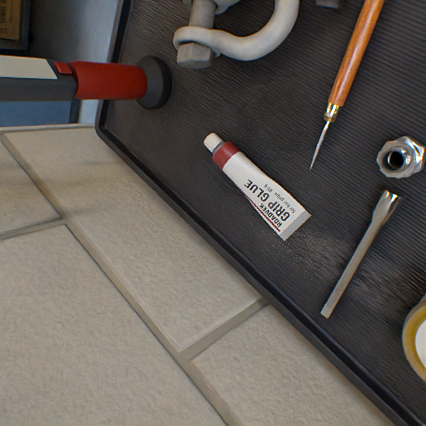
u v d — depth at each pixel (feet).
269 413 1.171
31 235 1.406
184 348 1.259
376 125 1.072
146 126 1.754
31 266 1.296
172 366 1.182
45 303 1.203
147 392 1.090
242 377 1.239
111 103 1.908
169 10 1.505
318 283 1.311
